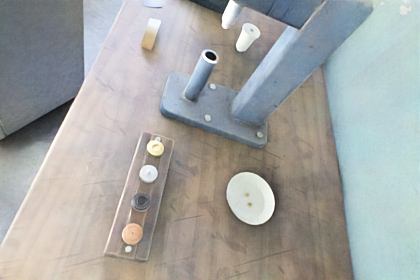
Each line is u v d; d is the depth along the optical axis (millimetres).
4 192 1114
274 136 590
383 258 458
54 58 1095
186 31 656
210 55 462
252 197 495
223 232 450
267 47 736
